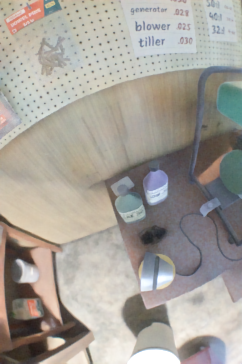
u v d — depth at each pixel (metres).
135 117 0.497
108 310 0.795
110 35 0.231
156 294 0.362
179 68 0.342
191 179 0.552
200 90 0.260
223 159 0.381
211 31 0.209
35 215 0.782
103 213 0.990
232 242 0.355
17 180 0.544
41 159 0.514
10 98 0.280
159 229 0.496
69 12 0.147
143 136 0.579
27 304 0.630
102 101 0.415
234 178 0.352
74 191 0.724
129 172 0.703
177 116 0.534
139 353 0.323
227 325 0.451
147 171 0.674
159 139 0.615
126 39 0.248
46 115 0.371
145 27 0.219
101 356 0.539
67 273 1.055
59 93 0.332
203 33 0.223
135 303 0.787
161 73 0.371
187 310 0.646
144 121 0.521
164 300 0.342
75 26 0.187
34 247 1.168
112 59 0.293
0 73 0.210
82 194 0.762
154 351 0.315
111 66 0.310
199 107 0.302
